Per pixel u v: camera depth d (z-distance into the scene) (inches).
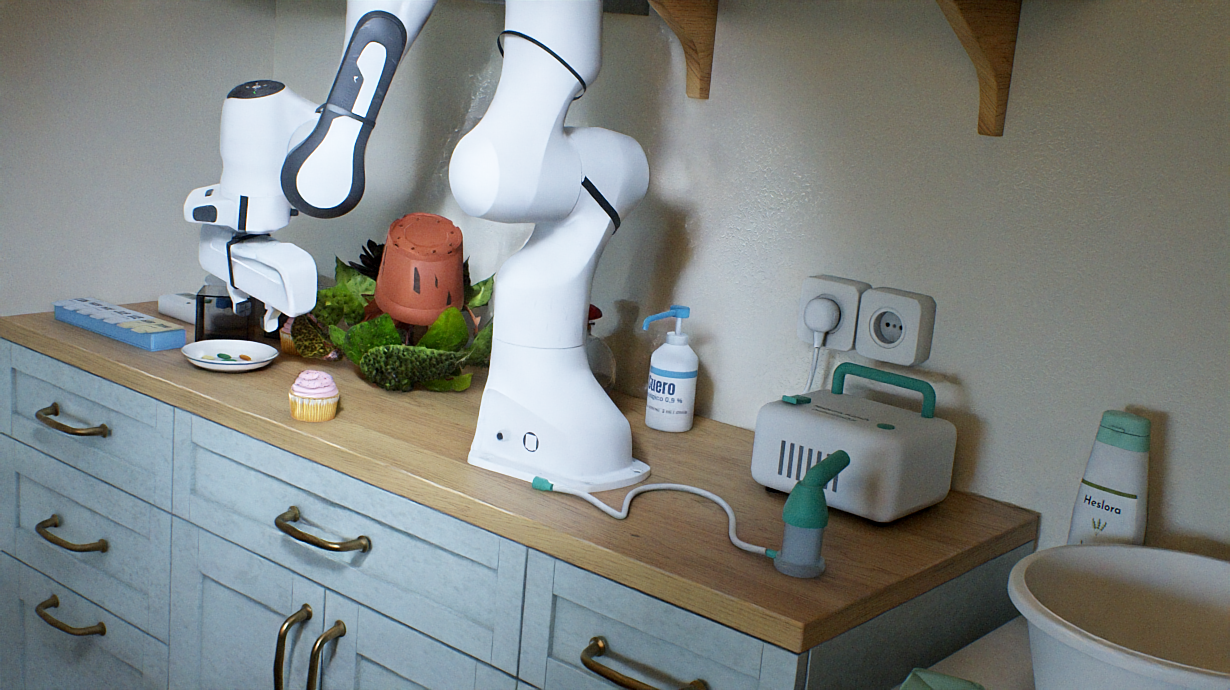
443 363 75.39
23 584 89.02
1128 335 64.19
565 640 60.49
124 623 82.03
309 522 70.64
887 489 62.34
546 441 65.71
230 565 74.76
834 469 57.44
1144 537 61.50
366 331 75.11
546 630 60.69
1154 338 63.47
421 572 65.79
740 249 76.91
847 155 72.16
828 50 72.17
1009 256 67.32
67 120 89.37
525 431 66.34
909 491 63.25
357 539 67.54
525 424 66.29
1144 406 64.10
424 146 91.37
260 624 74.20
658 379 74.81
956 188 68.63
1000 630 61.63
